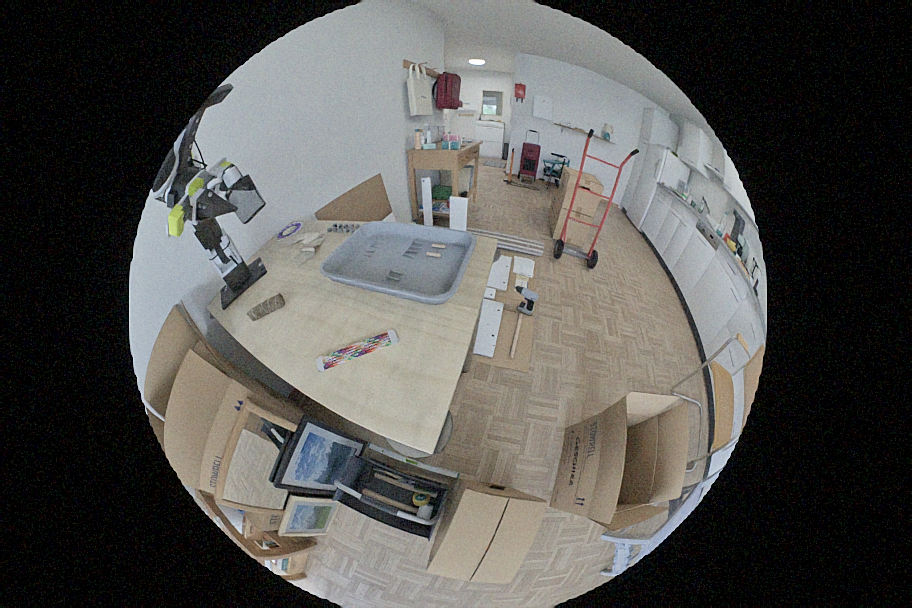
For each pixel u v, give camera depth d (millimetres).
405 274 426
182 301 292
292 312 367
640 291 1428
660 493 253
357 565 354
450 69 2771
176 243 227
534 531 303
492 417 891
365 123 851
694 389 770
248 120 282
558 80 1620
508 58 1747
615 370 992
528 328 1202
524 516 339
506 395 958
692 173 1060
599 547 324
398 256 466
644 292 1422
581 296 1377
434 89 1283
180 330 280
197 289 352
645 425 554
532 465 726
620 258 1738
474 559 258
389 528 535
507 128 3809
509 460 753
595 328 1194
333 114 629
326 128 644
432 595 254
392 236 522
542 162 2612
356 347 317
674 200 1305
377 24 324
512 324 1222
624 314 1263
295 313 365
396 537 506
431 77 1152
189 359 179
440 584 319
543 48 1032
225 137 238
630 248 1902
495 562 245
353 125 782
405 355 315
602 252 1777
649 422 537
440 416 256
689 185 1223
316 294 398
